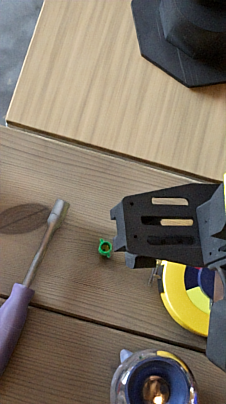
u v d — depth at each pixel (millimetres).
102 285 608
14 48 1583
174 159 795
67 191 627
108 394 584
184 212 422
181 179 643
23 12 1610
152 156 793
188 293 586
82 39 821
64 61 811
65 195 625
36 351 586
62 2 831
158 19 830
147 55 816
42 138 637
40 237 612
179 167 793
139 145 794
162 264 595
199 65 821
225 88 827
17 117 785
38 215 617
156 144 797
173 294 584
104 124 796
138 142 795
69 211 622
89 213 624
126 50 824
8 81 1560
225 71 823
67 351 589
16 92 793
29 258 606
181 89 819
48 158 633
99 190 630
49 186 626
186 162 796
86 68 812
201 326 580
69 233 617
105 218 624
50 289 602
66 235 616
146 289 612
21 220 614
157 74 821
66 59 812
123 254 618
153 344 600
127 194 633
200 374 598
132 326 602
